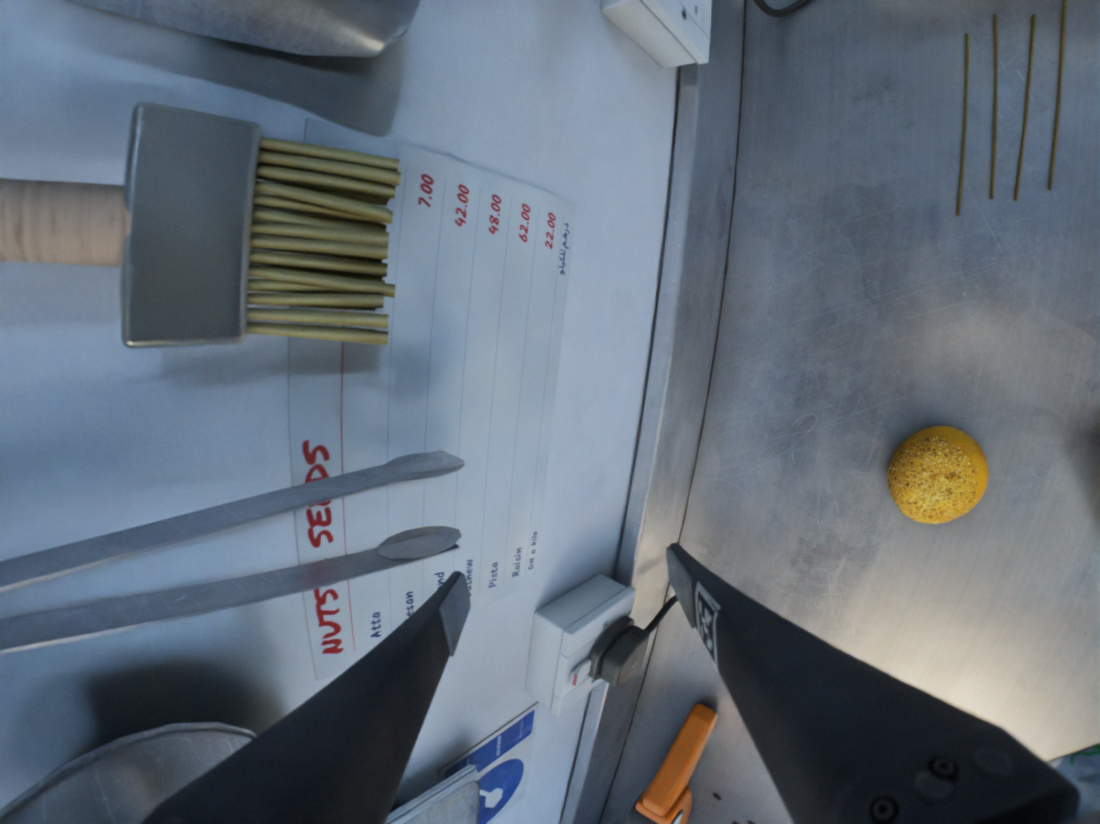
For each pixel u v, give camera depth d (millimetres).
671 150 327
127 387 120
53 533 107
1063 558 227
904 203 284
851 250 318
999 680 254
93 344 109
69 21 78
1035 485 241
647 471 367
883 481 319
